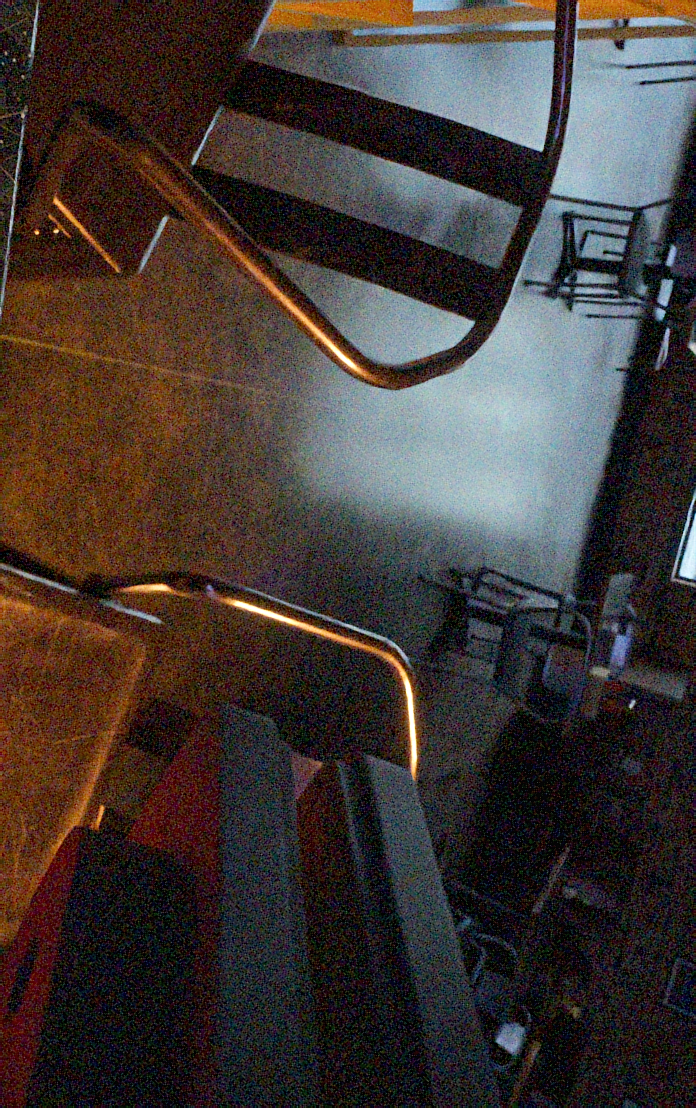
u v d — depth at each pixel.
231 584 0.589
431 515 3.509
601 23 3.828
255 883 0.051
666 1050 7.210
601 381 5.848
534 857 6.449
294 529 2.497
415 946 0.054
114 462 1.742
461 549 3.995
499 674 3.449
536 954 4.764
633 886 7.267
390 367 0.552
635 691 6.011
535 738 7.239
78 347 1.577
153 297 1.720
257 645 2.478
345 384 2.546
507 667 3.548
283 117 0.723
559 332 4.548
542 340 4.299
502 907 4.807
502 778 6.381
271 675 2.606
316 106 0.726
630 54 4.381
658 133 5.433
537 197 0.694
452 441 3.504
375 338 2.644
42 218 0.579
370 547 3.031
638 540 7.082
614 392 6.372
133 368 1.721
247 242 0.456
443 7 2.485
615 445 7.009
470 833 5.860
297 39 1.919
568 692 3.264
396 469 3.058
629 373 6.725
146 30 0.631
